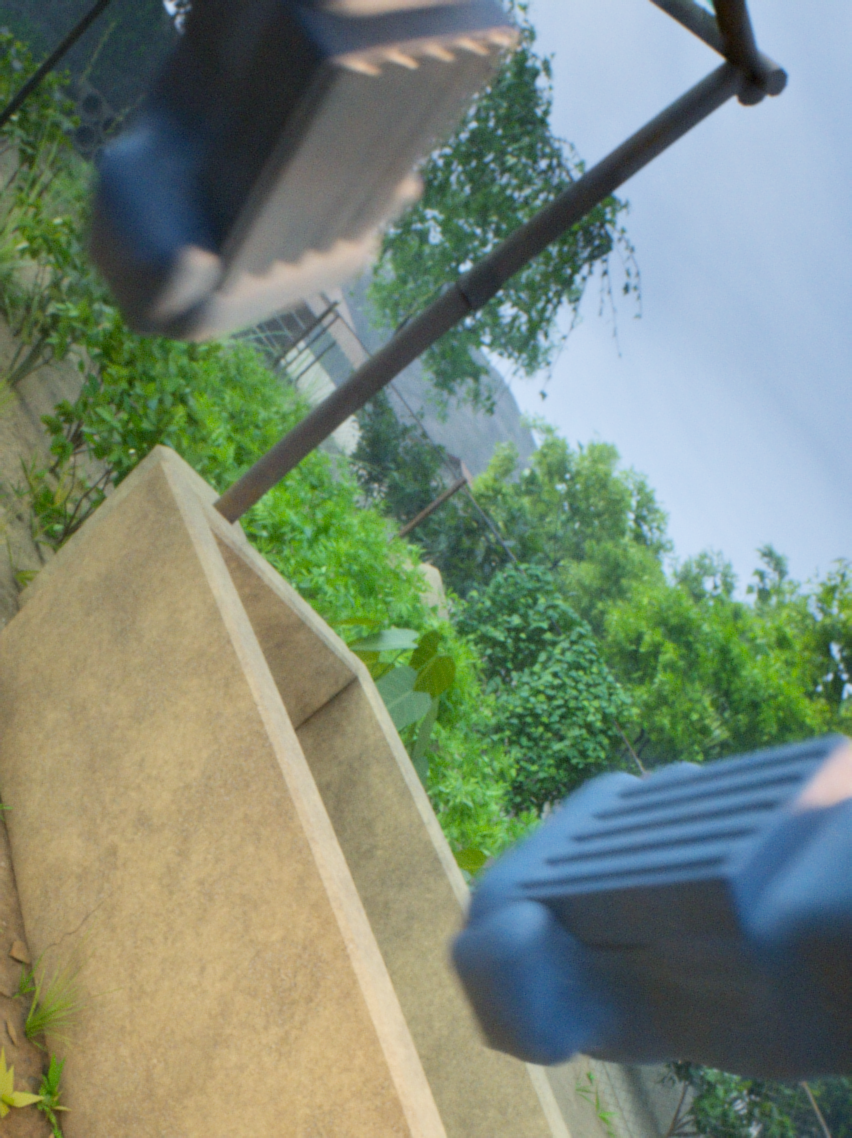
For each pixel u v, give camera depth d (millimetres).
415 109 70
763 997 74
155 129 78
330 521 5083
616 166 1769
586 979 92
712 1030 81
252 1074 1532
